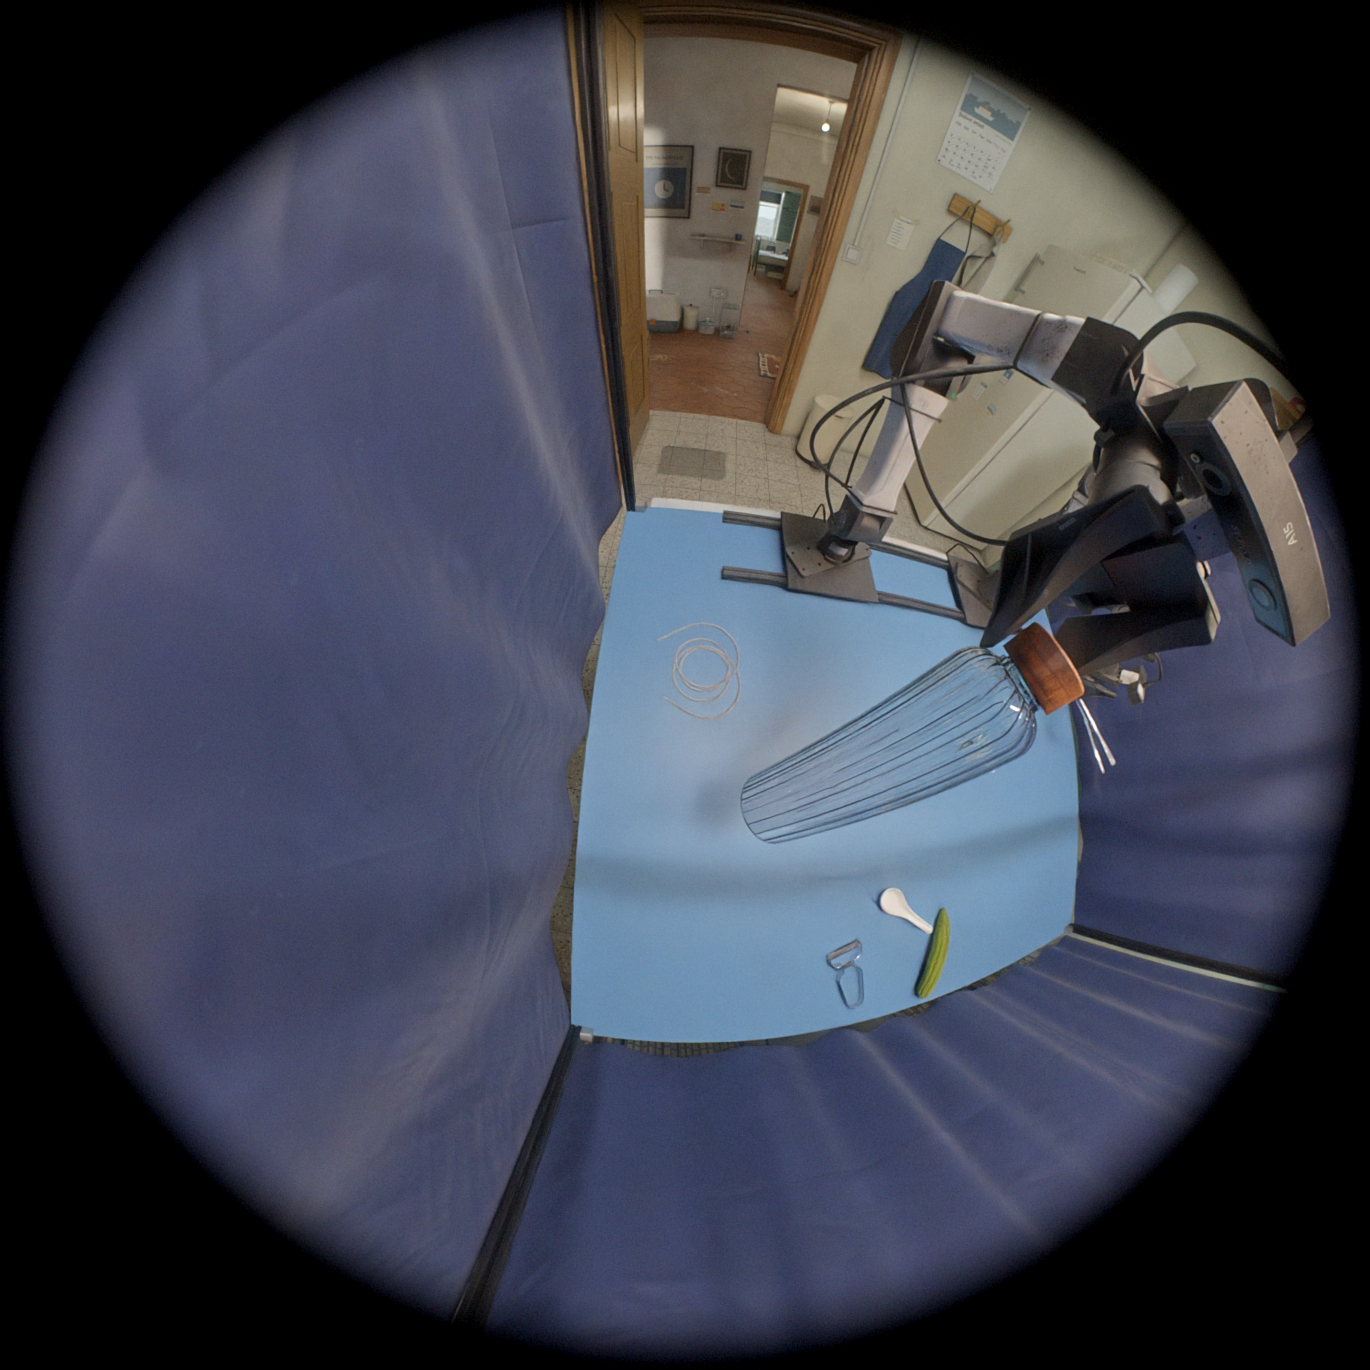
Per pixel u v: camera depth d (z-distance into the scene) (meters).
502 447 0.172
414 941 0.108
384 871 0.107
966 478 1.132
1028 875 0.405
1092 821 0.397
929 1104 0.147
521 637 0.272
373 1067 0.051
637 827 0.434
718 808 0.447
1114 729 0.389
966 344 0.151
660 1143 0.159
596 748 0.464
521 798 0.290
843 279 0.748
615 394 0.346
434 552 0.146
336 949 0.064
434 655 0.140
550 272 0.150
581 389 0.297
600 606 0.491
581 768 1.138
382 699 0.110
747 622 0.531
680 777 0.457
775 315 2.796
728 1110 0.210
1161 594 0.056
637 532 0.576
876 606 0.557
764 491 1.567
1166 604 0.056
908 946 0.379
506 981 0.231
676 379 1.936
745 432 1.733
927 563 0.596
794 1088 0.232
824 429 1.408
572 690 0.421
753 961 0.379
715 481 1.570
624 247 0.599
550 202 0.091
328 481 0.068
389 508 0.106
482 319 0.102
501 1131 0.110
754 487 1.572
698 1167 0.128
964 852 0.427
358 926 0.080
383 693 0.110
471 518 0.172
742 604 0.541
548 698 0.311
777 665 0.512
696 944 0.386
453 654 0.157
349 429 0.071
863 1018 0.338
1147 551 0.055
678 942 0.386
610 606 0.529
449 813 0.175
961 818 0.445
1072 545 0.083
